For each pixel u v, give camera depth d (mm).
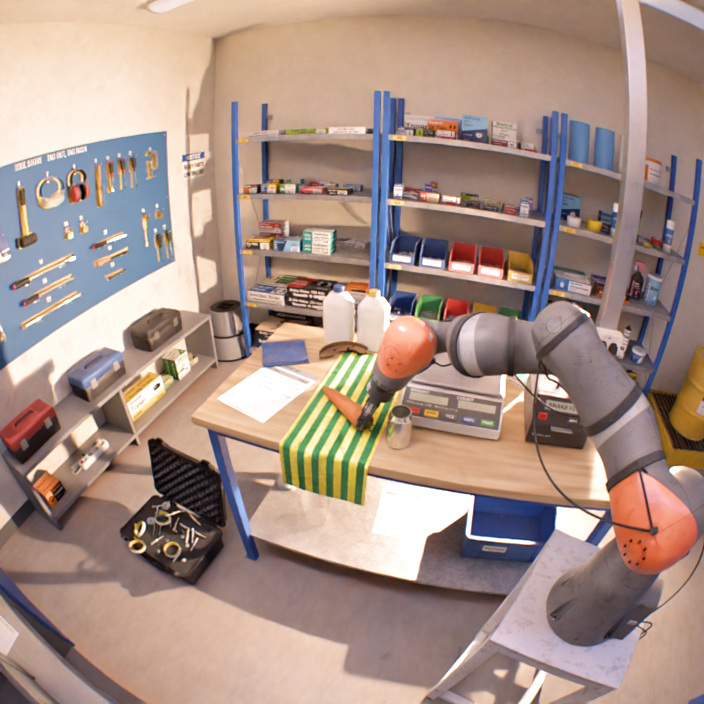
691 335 2320
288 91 2493
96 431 2214
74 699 324
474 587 1336
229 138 2801
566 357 627
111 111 1758
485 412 1152
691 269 2112
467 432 1143
